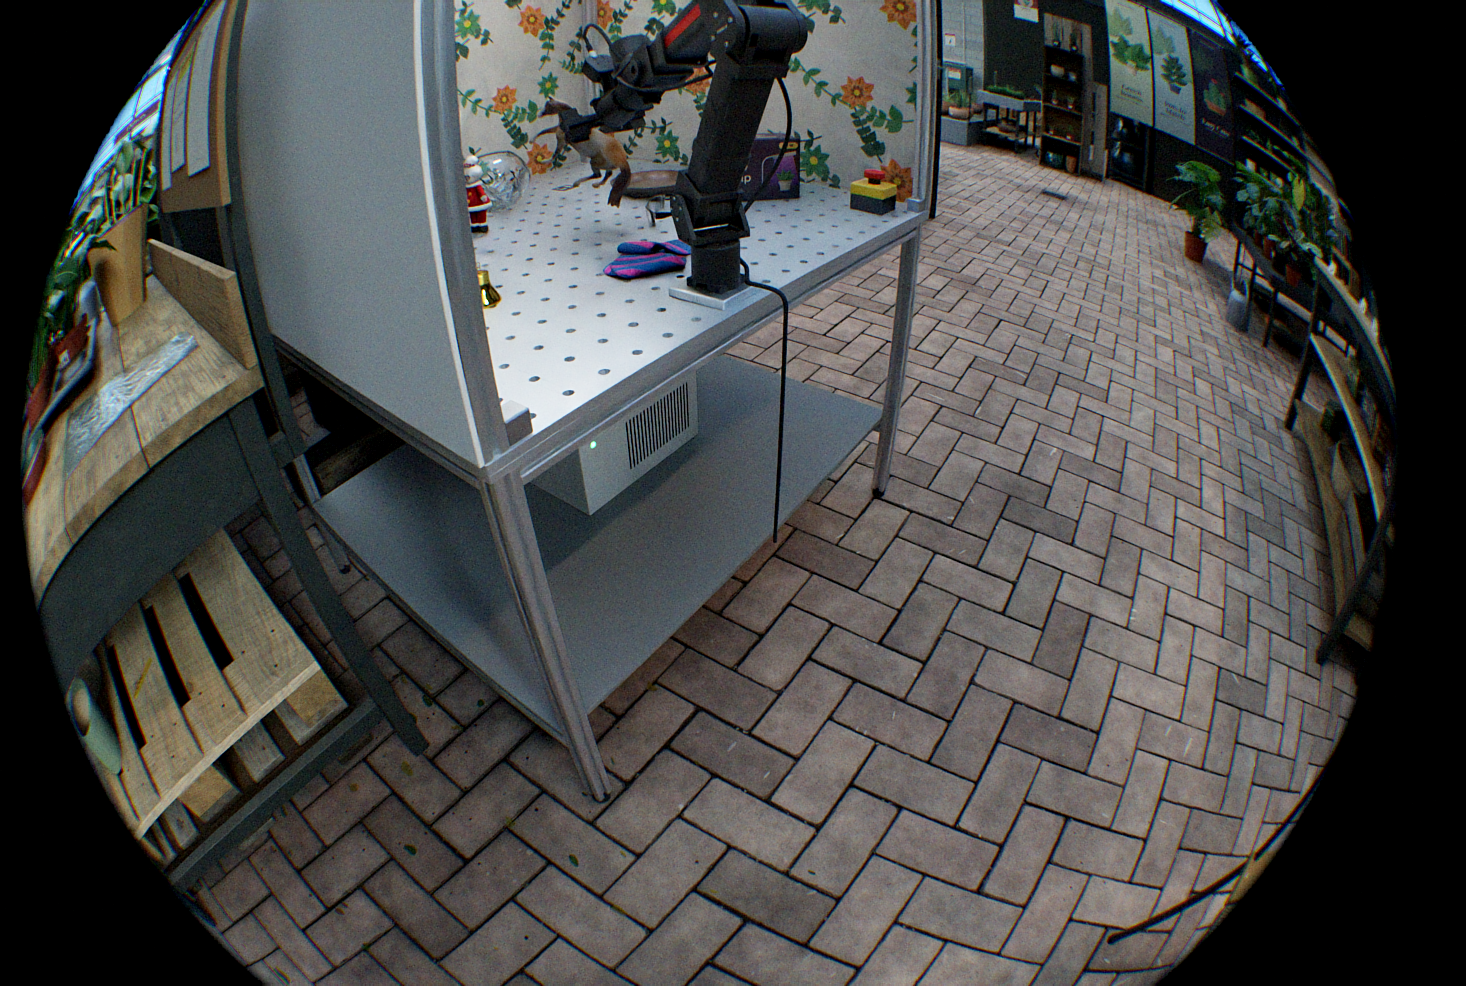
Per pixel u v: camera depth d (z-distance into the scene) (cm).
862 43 110.3
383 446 181.6
